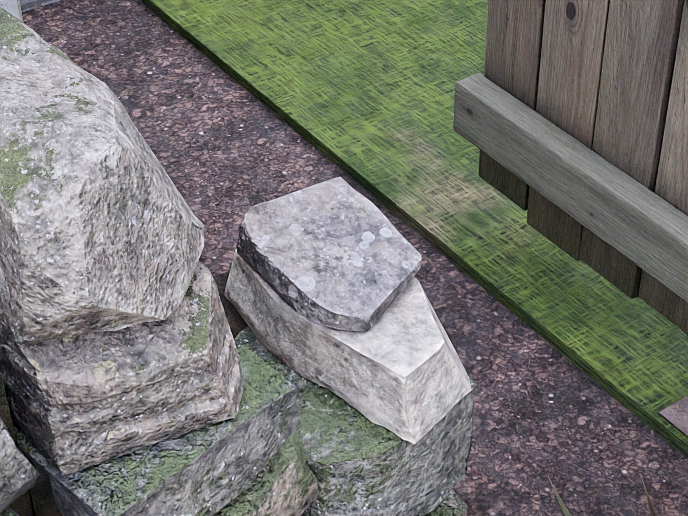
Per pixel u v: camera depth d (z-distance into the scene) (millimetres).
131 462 991
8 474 897
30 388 959
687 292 1765
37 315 900
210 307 992
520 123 1941
